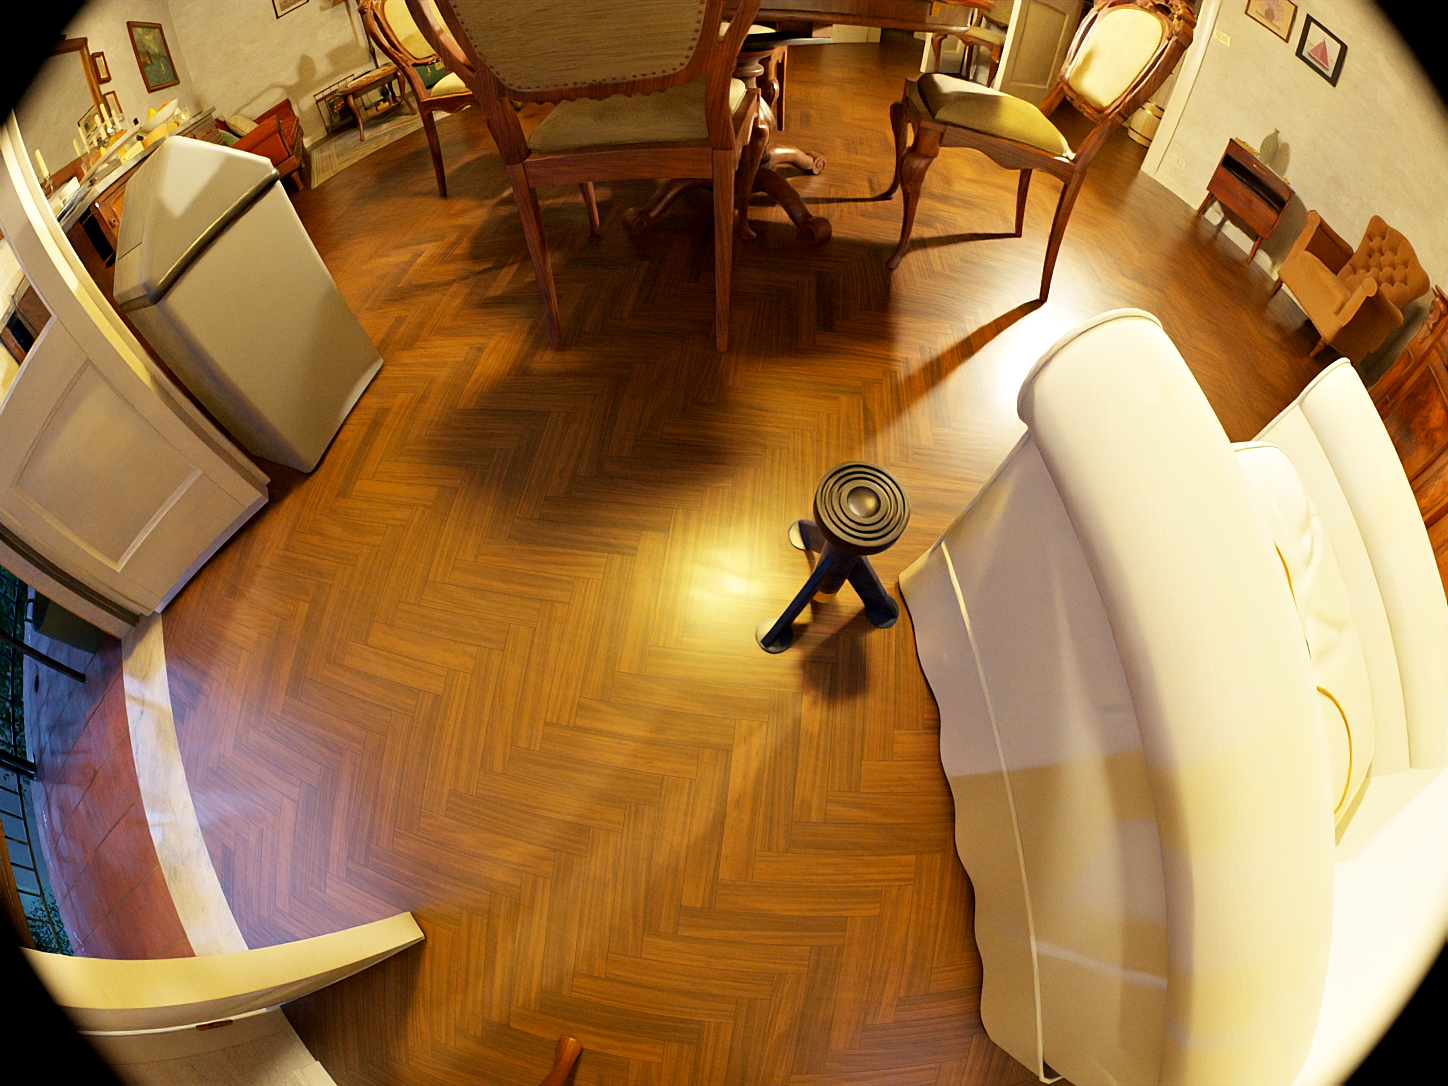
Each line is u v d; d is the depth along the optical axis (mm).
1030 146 857
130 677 664
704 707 751
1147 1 448
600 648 792
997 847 526
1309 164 1002
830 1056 476
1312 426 440
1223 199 1629
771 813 675
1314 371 1304
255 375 709
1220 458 248
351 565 850
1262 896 132
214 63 1288
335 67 2291
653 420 1001
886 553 869
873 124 1859
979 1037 465
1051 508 437
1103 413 308
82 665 634
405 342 1147
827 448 970
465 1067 424
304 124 2504
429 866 607
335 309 878
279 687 722
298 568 843
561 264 1269
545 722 733
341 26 1992
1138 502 282
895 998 522
